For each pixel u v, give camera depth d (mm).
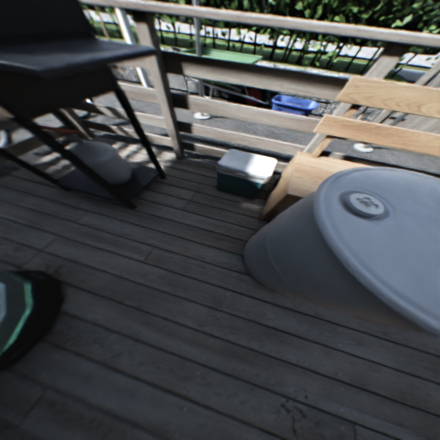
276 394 588
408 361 672
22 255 825
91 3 614
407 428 560
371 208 281
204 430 527
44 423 513
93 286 761
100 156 810
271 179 1340
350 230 254
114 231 945
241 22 549
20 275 636
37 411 527
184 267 845
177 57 755
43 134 478
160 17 1983
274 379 611
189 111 2067
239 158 964
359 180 336
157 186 1196
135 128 800
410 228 265
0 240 865
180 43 2514
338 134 705
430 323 179
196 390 580
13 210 984
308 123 866
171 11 572
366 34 497
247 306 755
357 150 1749
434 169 1621
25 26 369
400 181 344
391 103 571
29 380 567
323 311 764
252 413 556
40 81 427
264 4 1643
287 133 1881
